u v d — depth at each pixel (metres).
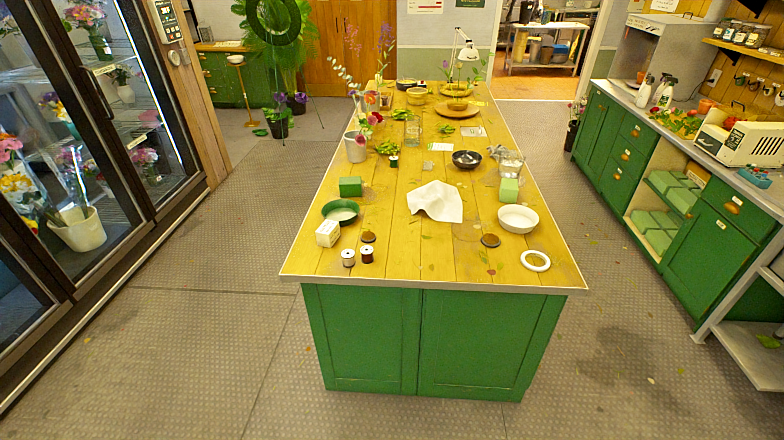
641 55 3.256
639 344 2.055
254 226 2.986
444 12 4.911
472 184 1.795
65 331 2.025
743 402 1.783
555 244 1.412
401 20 5.005
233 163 3.933
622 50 3.242
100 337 2.109
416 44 5.176
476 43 5.114
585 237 2.850
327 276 1.277
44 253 1.856
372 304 1.418
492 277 1.267
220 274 2.529
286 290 2.402
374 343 1.575
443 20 4.970
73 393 1.836
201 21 5.009
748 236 1.771
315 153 4.115
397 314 1.444
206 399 1.806
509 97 5.767
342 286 1.361
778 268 1.653
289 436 1.668
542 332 1.442
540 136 4.486
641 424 1.702
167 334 2.123
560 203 3.249
